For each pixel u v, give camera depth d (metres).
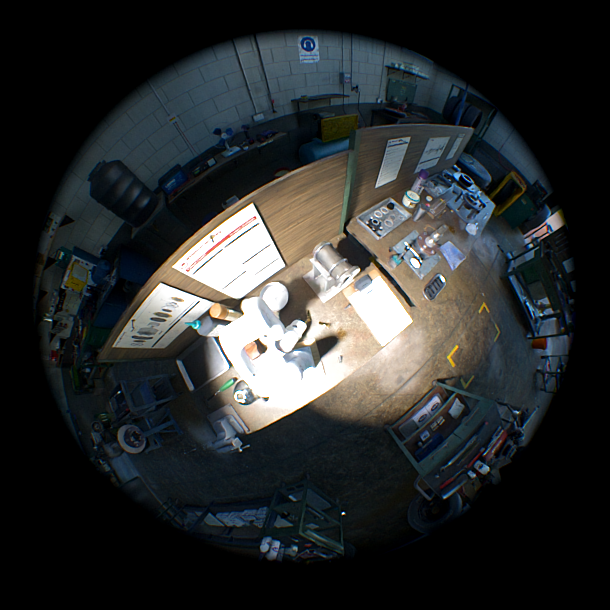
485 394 1.097
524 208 1.048
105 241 1.026
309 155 1.721
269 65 0.550
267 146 1.585
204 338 0.774
